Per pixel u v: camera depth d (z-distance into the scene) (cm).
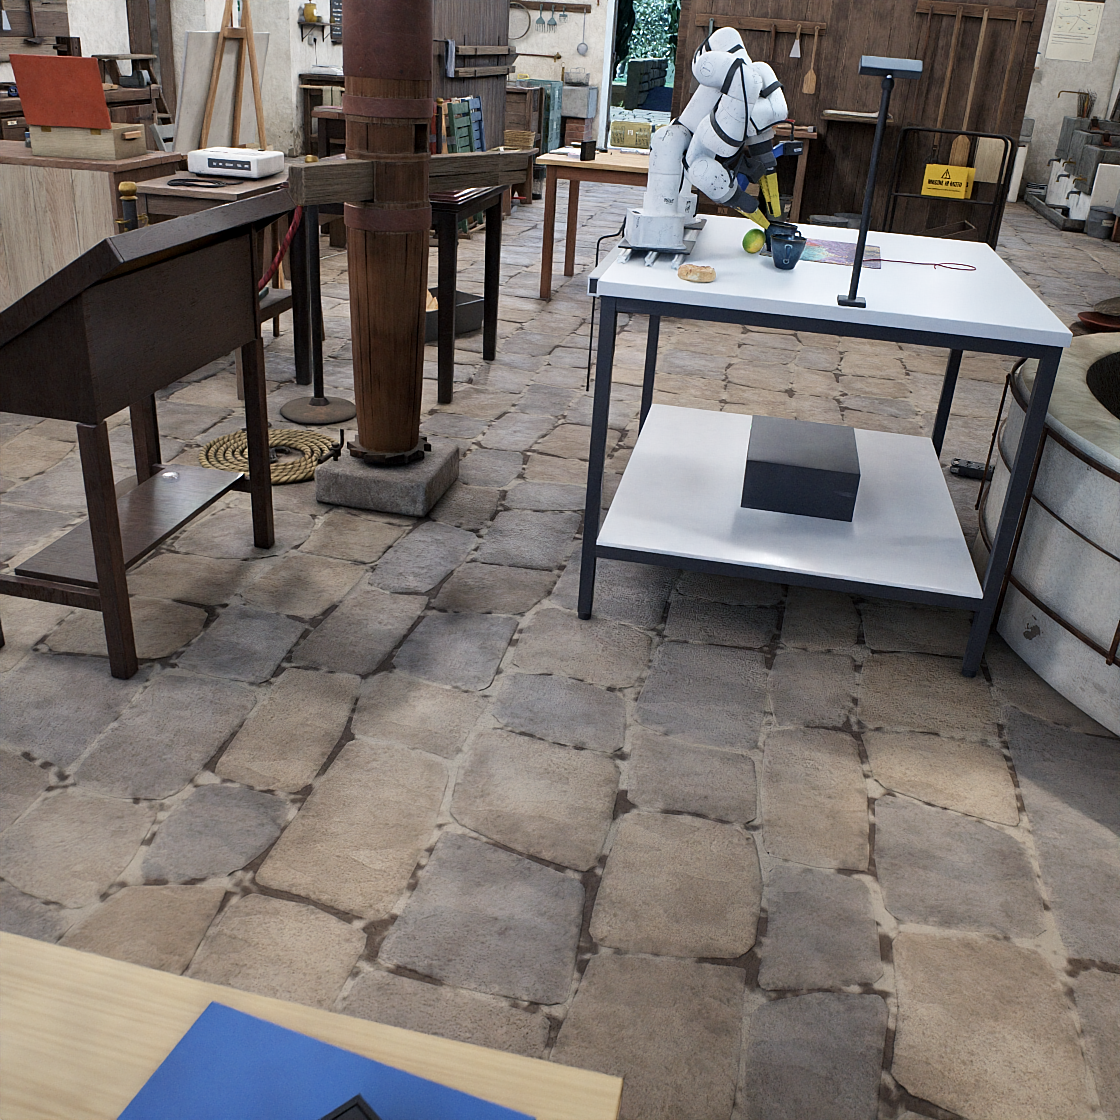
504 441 395.0
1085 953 184.6
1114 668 245.6
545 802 213.1
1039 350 230.0
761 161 271.2
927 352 552.4
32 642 253.4
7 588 239.3
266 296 438.1
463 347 504.8
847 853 204.6
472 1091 72.9
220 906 183.1
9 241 408.2
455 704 241.9
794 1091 156.8
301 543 310.3
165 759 217.3
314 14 1089.2
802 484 288.0
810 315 235.5
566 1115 71.6
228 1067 72.7
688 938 183.0
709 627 280.5
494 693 247.4
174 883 187.2
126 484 332.4
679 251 265.8
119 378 222.3
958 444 425.0
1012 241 920.2
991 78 758.9
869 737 240.0
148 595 277.4
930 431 437.2
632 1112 152.2
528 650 264.6
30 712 228.6
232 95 531.6
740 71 246.2
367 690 244.8
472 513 335.8
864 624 287.3
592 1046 162.0
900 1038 166.4
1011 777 230.0
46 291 203.9
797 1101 155.3
